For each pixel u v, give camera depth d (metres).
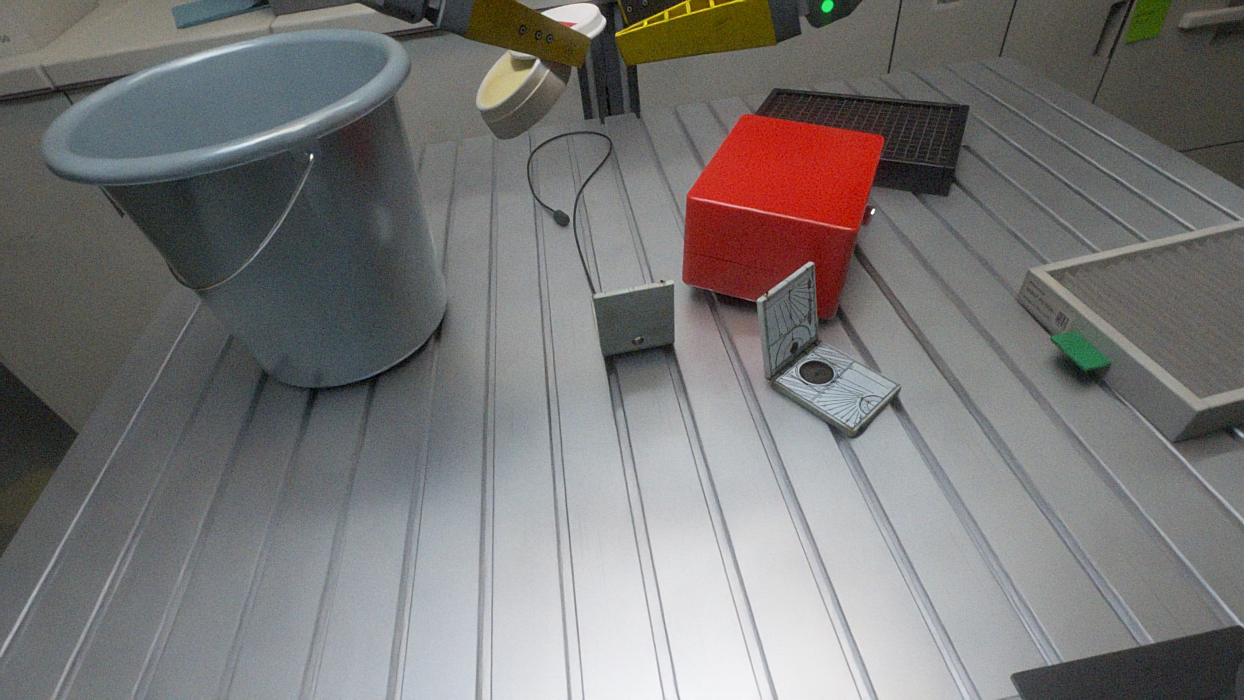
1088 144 0.837
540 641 0.427
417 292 0.618
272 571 0.485
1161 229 0.689
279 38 0.612
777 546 0.461
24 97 1.004
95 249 1.164
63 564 0.507
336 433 0.584
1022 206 0.746
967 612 0.414
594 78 1.119
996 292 0.640
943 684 0.384
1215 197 0.723
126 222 1.140
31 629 0.467
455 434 0.570
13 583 0.498
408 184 0.574
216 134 0.625
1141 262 0.608
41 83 0.957
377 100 0.478
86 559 0.509
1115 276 0.602
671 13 0.327
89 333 1.280
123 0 1.220
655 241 0.765
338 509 0.522
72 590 0.489
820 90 1.045
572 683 0.416
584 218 0.842
